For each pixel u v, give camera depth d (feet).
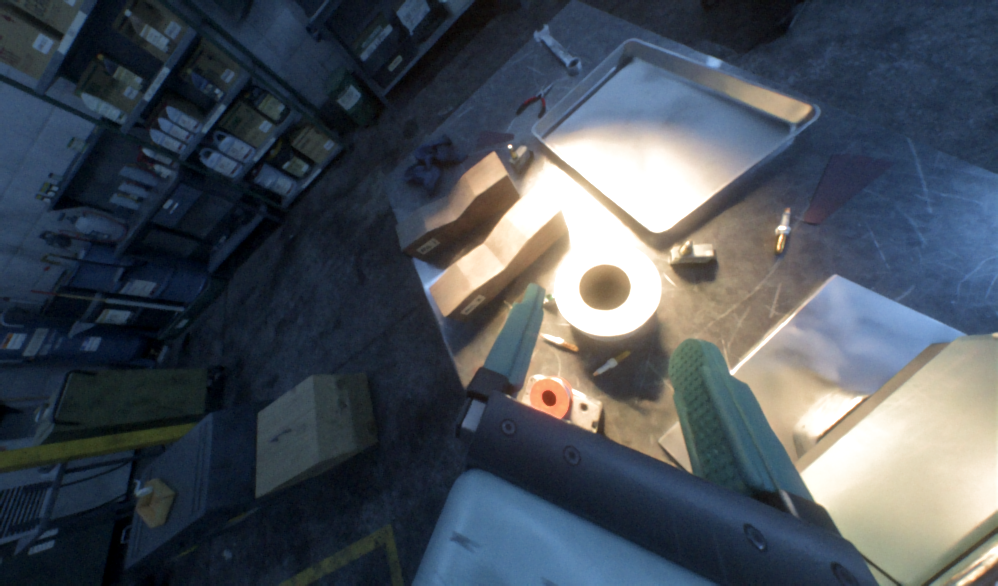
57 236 7.999
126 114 6.661
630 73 1.947
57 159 7.517
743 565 0.172
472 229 2.199
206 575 6.509
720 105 1.599
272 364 7.855
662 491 0.200
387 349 5.993
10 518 5.016
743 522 0.192
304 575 5.249
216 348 9.766
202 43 6.646
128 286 9.195
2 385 9.479
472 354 1.866
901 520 0.573
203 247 11.191
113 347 10.795
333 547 5.140
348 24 8.055
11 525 4.969
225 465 4.652
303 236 9.265
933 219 1.096
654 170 1.664
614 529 0.178
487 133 2.450
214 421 4.893
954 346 0.784
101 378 6.683
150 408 7.048
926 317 1.013
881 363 1.029
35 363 9.590
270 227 10.711
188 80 6.900
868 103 3.473
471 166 2.422
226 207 10.414
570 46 2.301
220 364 9.279
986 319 0.970
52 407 5.729
